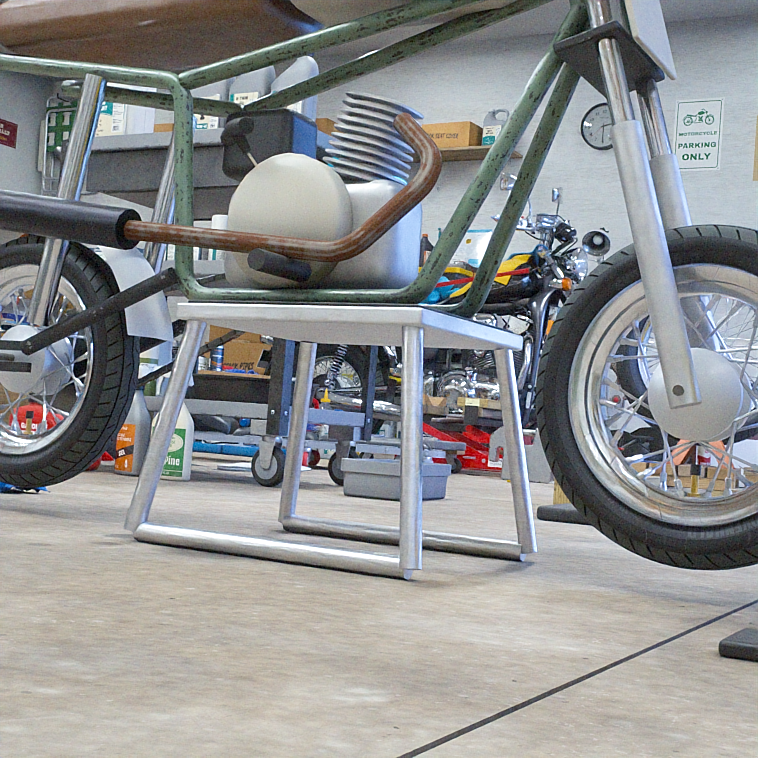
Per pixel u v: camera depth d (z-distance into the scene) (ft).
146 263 5.728
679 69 24.506
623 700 2.471
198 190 10.102
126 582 3.612
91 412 5.502
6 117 31.528
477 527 6.873
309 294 4.777
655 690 2.599
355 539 5.533
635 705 2.432
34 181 32.509
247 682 2.369
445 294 19.373
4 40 5.707
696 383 4.046
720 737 2.212
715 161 24.012
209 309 4.749
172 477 9.191
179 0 5.169
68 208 5.102
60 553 4.193
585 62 4.448
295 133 5.110
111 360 5.493
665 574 5.059
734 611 4.083
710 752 2.095
